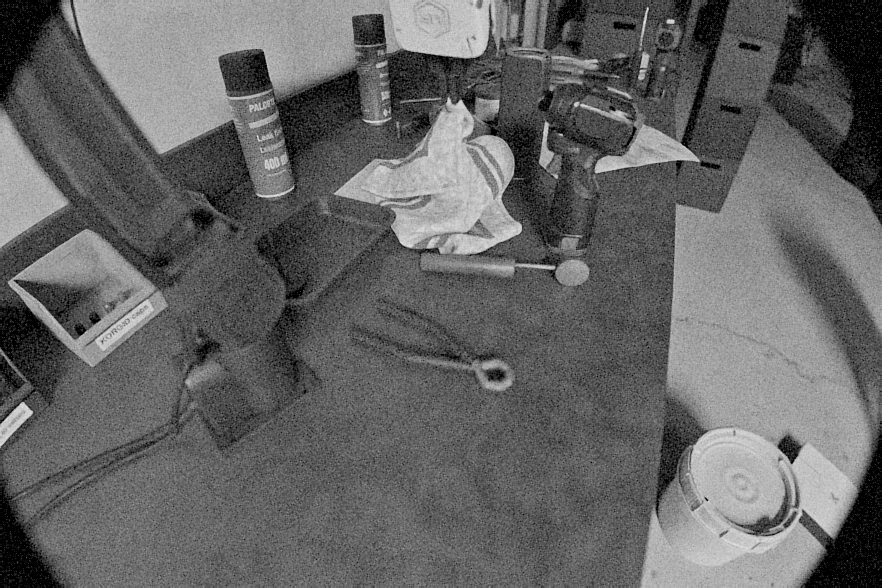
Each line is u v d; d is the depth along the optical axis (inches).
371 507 11.55
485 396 14.28
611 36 75.86
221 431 13.09
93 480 11.94
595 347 15.80
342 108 34.37
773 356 58.80
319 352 15.98
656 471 12.00
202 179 24.31
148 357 15.91
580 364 15.21
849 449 45.77
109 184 7.51
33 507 10.96
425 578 10.12
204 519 11.22
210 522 11.16
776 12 61.92
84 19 16.42
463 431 13.31
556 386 14.51
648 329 16.42
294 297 18.32
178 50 21.69
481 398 14.23
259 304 11.05
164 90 21.77
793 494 33.63
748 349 60.12
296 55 29.93
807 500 39.73
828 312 65.31
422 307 17.74
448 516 11.32
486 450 12.79
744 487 35.60
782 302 67.69
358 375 15.10
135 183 7.93
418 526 11.13
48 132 6.37
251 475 12.28
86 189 7.44
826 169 111.33
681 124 134.86
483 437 13.13
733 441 39.23
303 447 12.99
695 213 90.33
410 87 43.47
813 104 168.28
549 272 19.31
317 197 22.97
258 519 11.27
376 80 32.19
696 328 63.90
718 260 77.11
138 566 10.10
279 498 11.75
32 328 17.25
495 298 18.05
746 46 78.78
